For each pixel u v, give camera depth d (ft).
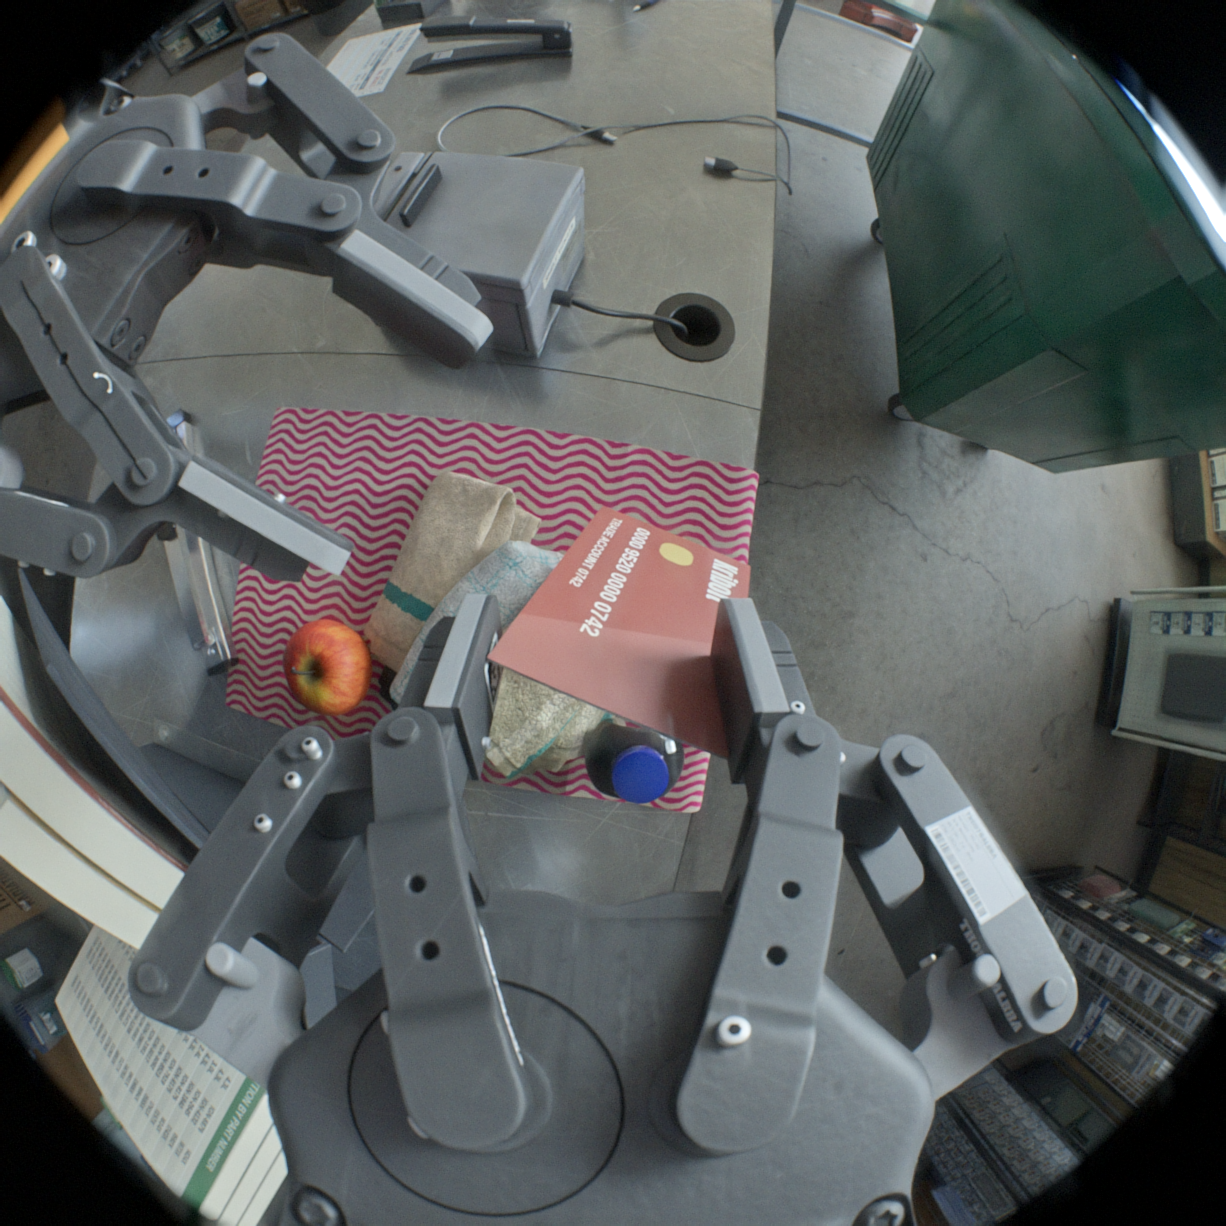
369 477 1.290
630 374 1.317
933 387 3.178
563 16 1.321
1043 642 4.754
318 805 0.247
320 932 0.763
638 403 1.317
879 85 4.789
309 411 1.285
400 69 1.296
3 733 0.287
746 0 1.355
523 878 1.301
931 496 4.705
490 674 0.362
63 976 2.939
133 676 1.260
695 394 1.323
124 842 0.446
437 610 1.116
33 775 0.323
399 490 1.290
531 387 1.309
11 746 0.296
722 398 1.325
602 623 0.413
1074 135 0.998
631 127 1.324
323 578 1.285
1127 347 1.530
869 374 4.693
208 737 1.271
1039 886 4.117
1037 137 1.283
